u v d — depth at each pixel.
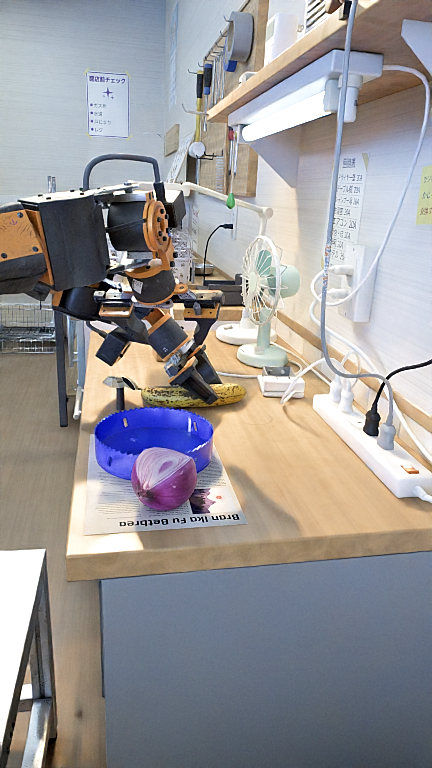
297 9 1.181
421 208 0.728
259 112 0.881
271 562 0.547
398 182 0.786
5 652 0.791
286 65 0.662
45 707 1.074
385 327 0.831
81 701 1.244
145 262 0.623
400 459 0.665
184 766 0.623
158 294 0.659
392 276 0.807
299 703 0.624
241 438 0.763
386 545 0.568
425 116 0.614
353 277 0.870
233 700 0.602
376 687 0.640
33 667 1.064
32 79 3.673
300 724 0.637
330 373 1.036
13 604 0.883
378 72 0.587
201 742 0.615
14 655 0.786
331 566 0.564
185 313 0.686
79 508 0.575
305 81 0.653
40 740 1.009
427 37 0.480
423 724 0.681
